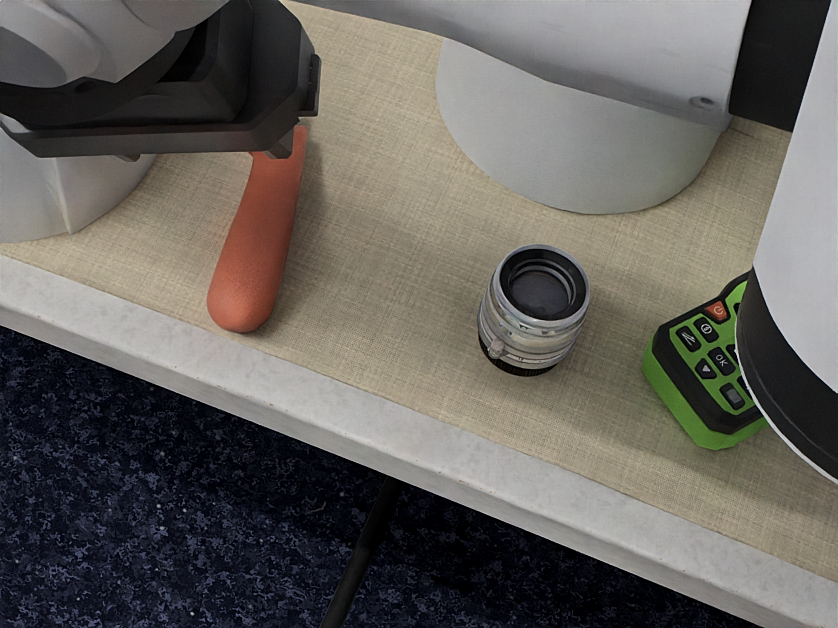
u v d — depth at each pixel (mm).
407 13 228
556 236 628
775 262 213
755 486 587
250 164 630
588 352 606
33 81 271
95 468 1506
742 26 192
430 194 632
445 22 225
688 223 637
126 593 1456
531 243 626
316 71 436
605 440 589
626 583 1501
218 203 621
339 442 592
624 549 576
